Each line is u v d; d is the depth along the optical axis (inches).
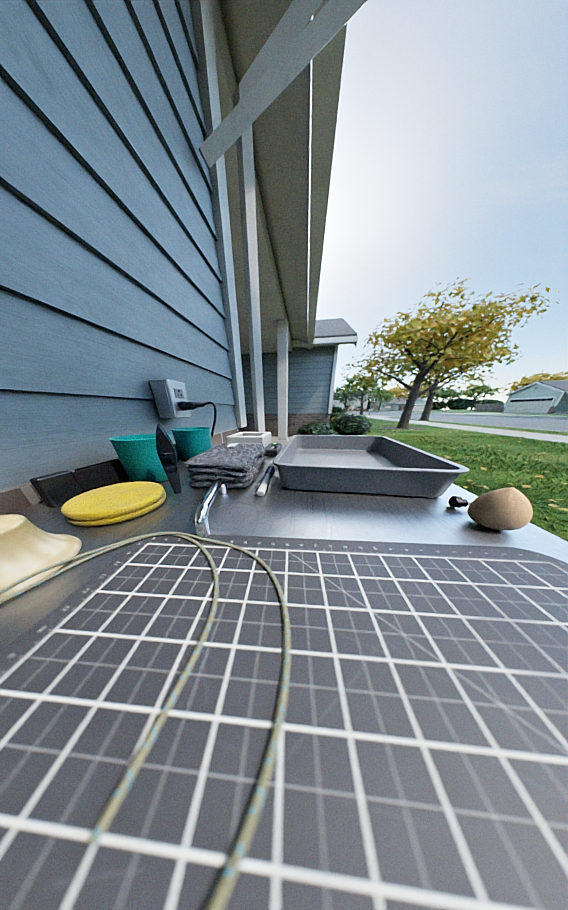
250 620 4.48
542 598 4.91
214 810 2.35
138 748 2.79
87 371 12.89
